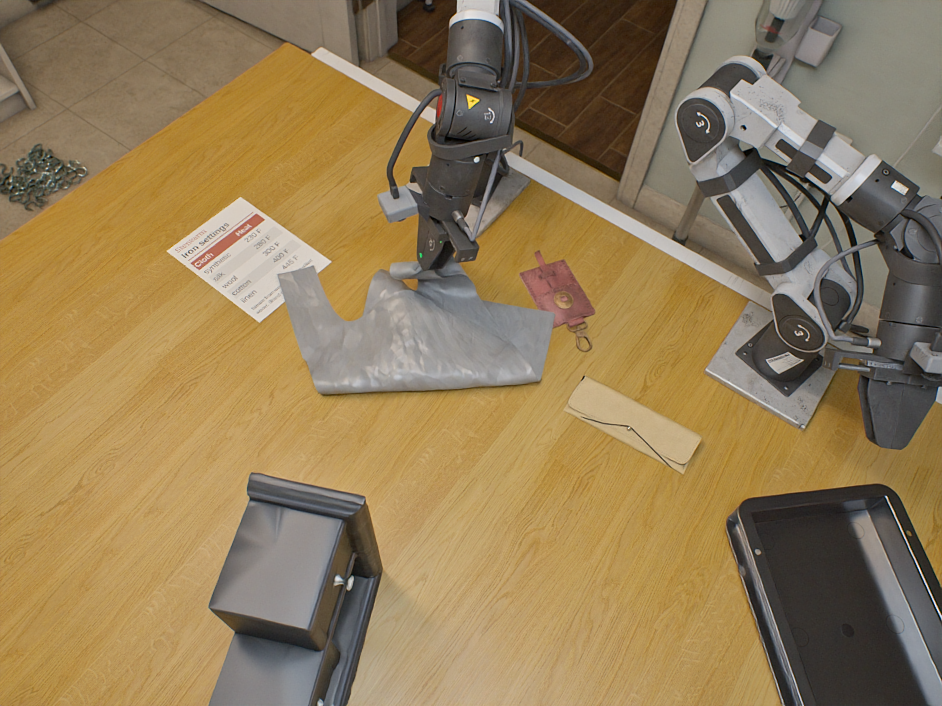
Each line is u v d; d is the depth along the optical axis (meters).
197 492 0.882
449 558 0.858
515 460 0.927
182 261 1.055
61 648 0.786
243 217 1.103
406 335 0.966
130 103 2.321
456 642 0.811
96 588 0.819
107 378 0.953
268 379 0.966
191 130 1.191
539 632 0.822
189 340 0.989
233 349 0.986
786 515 0.880
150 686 0.772
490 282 1.069
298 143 1.190
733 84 0.781
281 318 1.016
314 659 0.686
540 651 0.811
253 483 0.652
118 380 0.952
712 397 0.991
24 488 0.872
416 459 0.920
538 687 0.792
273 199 1.126
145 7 2.567
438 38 2.577
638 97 2.478
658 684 0.801
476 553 0.863
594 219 1.143
